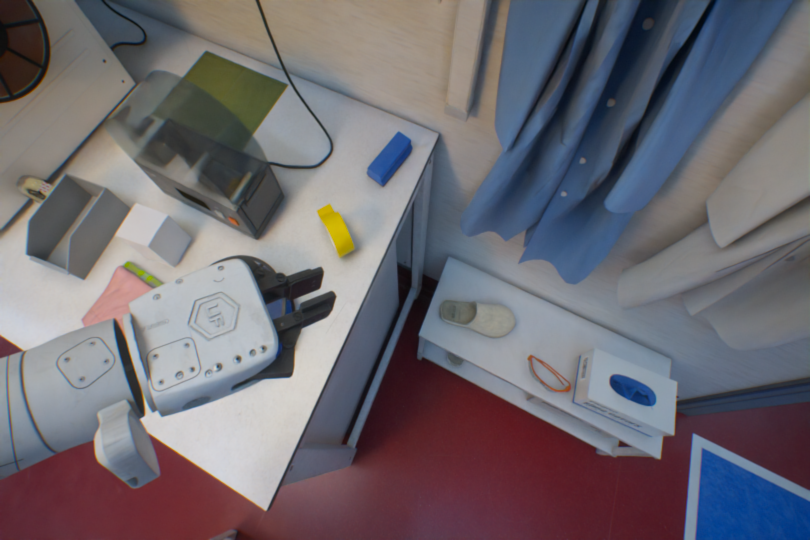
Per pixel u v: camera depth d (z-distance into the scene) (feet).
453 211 3.680
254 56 3.199
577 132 1.941
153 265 2.445
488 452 4.699
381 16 2.331
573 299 3.957
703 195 2.291
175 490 4.526
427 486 4.551
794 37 1.532
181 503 4.473
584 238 2.804
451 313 4.081
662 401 3.412
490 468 4.629
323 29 2.623
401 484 4.558
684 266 2.338
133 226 2.231
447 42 2.265
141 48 3.248
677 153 1.900
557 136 2.111
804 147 1.561
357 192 2.673
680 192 2.347
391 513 4.440
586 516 4.435
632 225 2.750
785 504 4.479
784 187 1.638
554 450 4.710
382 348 5.003
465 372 4.678
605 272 3.340
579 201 2.462
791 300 2.356
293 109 2.979
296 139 2.860
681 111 1.657
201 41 3.285
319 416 3.011
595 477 4.595
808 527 4.388
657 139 1.723
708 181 2.203
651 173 1.901
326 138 2.865
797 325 2.303
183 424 2.071
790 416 4.876
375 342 4.321
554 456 4.684
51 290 2.375
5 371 0.765
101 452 0.724
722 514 4.436
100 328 0.871
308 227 2.560
